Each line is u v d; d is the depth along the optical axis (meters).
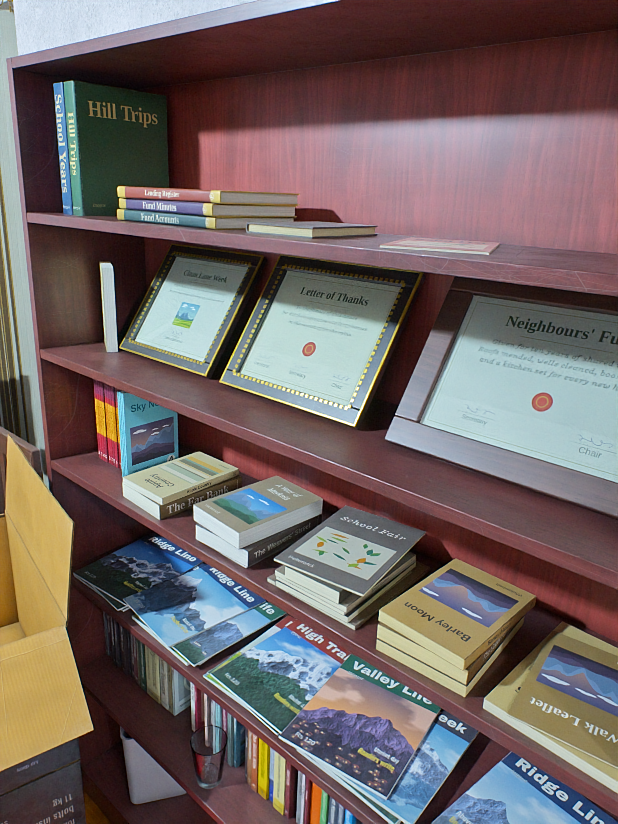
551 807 1.123
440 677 0.953
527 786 1.162
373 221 1.213
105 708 1.777
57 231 1.535
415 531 1.254
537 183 0.994
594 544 0.774
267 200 1.182
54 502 1.524
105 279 1.517
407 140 1.129
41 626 1.758
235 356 1.332
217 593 1.664
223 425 1.144
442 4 0.797
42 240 1.514
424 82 1.084
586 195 0.950
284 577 1.146
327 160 1.255
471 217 1.079
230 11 0.925
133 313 1.749
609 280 0.658
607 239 0.943
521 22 0.863
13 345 2.596
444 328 1.068
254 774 1.523
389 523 1.281
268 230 1.045
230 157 1.433
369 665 1.422
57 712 1.352
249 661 1.434
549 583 1.127
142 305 1.589
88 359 1.501
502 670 0.989
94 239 1.611
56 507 1.513
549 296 0.985
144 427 1.573
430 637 0.956
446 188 1.098
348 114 1.199
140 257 1.722
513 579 1.174
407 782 1.149
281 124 1.313
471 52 1.019
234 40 1.034
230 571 1.227
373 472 0.950
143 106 1.449
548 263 0.743
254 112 1.356
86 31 1.728
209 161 1.482
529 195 1.006
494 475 0.930
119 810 1.878
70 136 1.368
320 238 1.005
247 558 1.214
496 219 1.050
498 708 0.895
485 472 0.939
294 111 1.284
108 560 1.806
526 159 0.997
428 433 1.013
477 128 1.039
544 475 0.891
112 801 1.904
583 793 0.808
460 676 0.931
